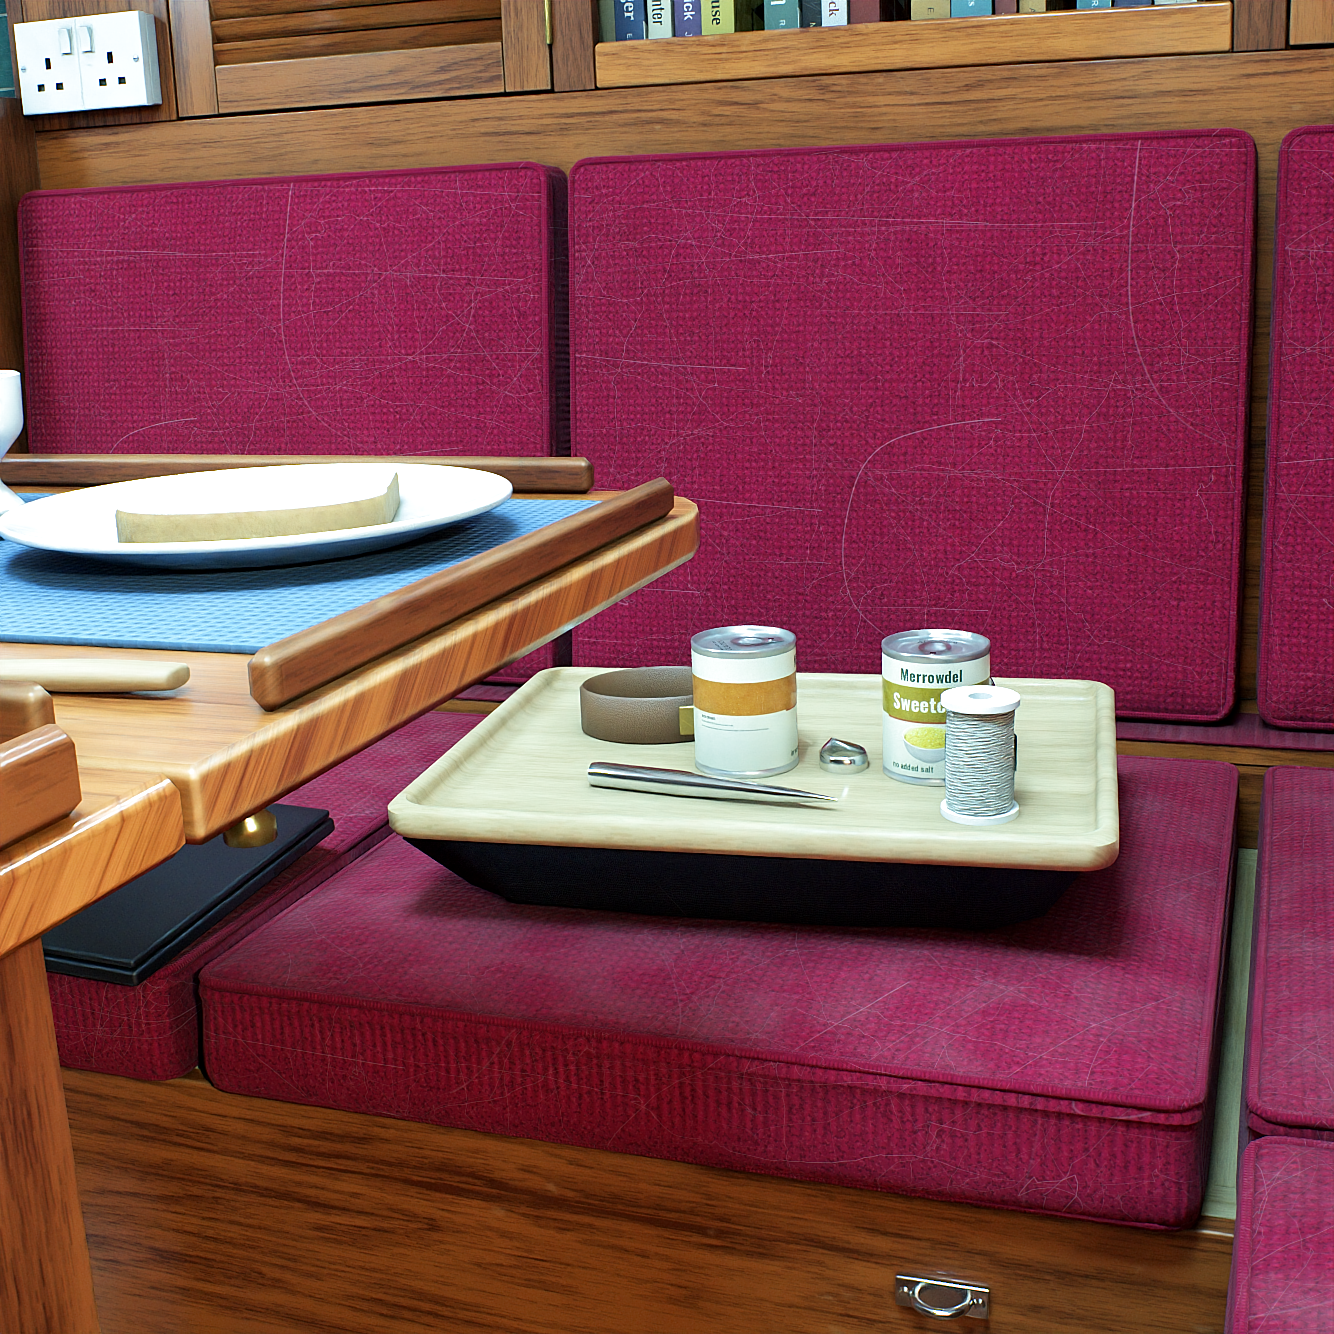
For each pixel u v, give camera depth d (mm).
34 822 339
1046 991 921
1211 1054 872
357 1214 1022
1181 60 1341
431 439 1539
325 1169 1022
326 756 441
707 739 1078
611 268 1468
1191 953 980
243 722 420
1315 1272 677
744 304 1424
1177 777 1267
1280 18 1310
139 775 381
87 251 1637
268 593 558
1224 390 1320
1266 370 1377
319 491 636
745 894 995
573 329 1492
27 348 1684
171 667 445
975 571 1392
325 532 565
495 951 1004
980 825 979
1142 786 1242
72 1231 414
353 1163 1014
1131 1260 863
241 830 572
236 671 471
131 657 491
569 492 765
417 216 1519
